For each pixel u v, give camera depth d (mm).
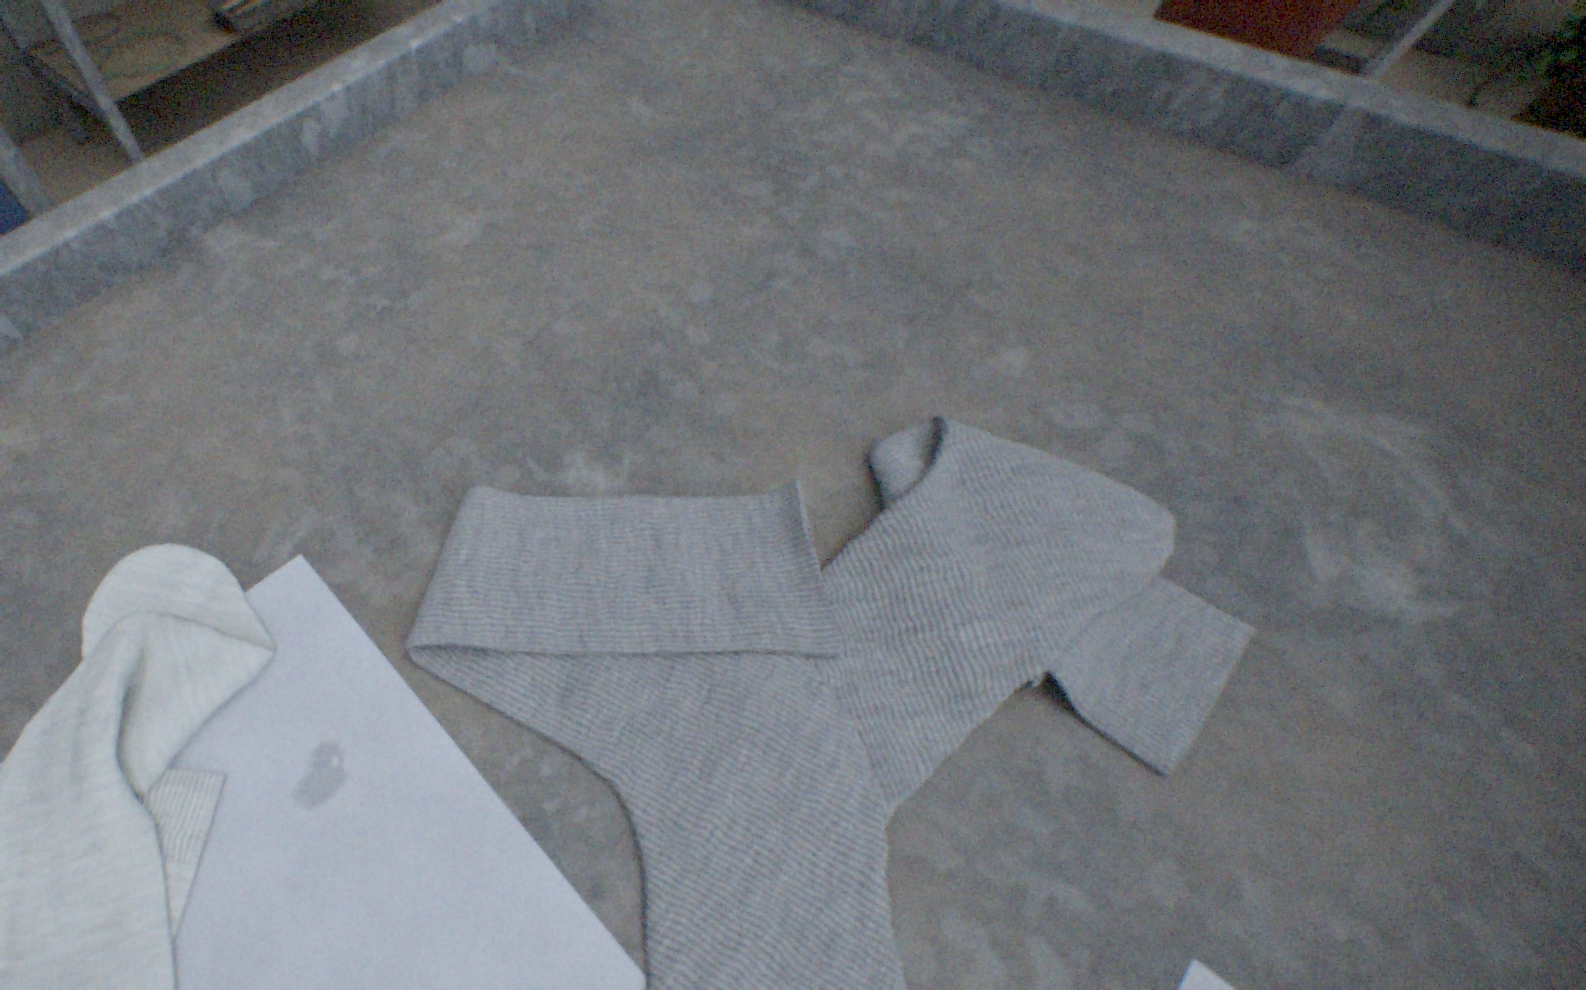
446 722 234
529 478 281
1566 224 295
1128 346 296
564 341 317
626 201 364
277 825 221
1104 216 336
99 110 1426
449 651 243
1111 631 227
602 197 367
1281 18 420
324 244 362
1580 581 234
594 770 221
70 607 265
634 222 355
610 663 235
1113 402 282
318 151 390
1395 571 240
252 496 285
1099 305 308
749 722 219
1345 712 218
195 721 229
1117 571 227
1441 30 1555
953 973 191
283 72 1860
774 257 336
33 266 323
